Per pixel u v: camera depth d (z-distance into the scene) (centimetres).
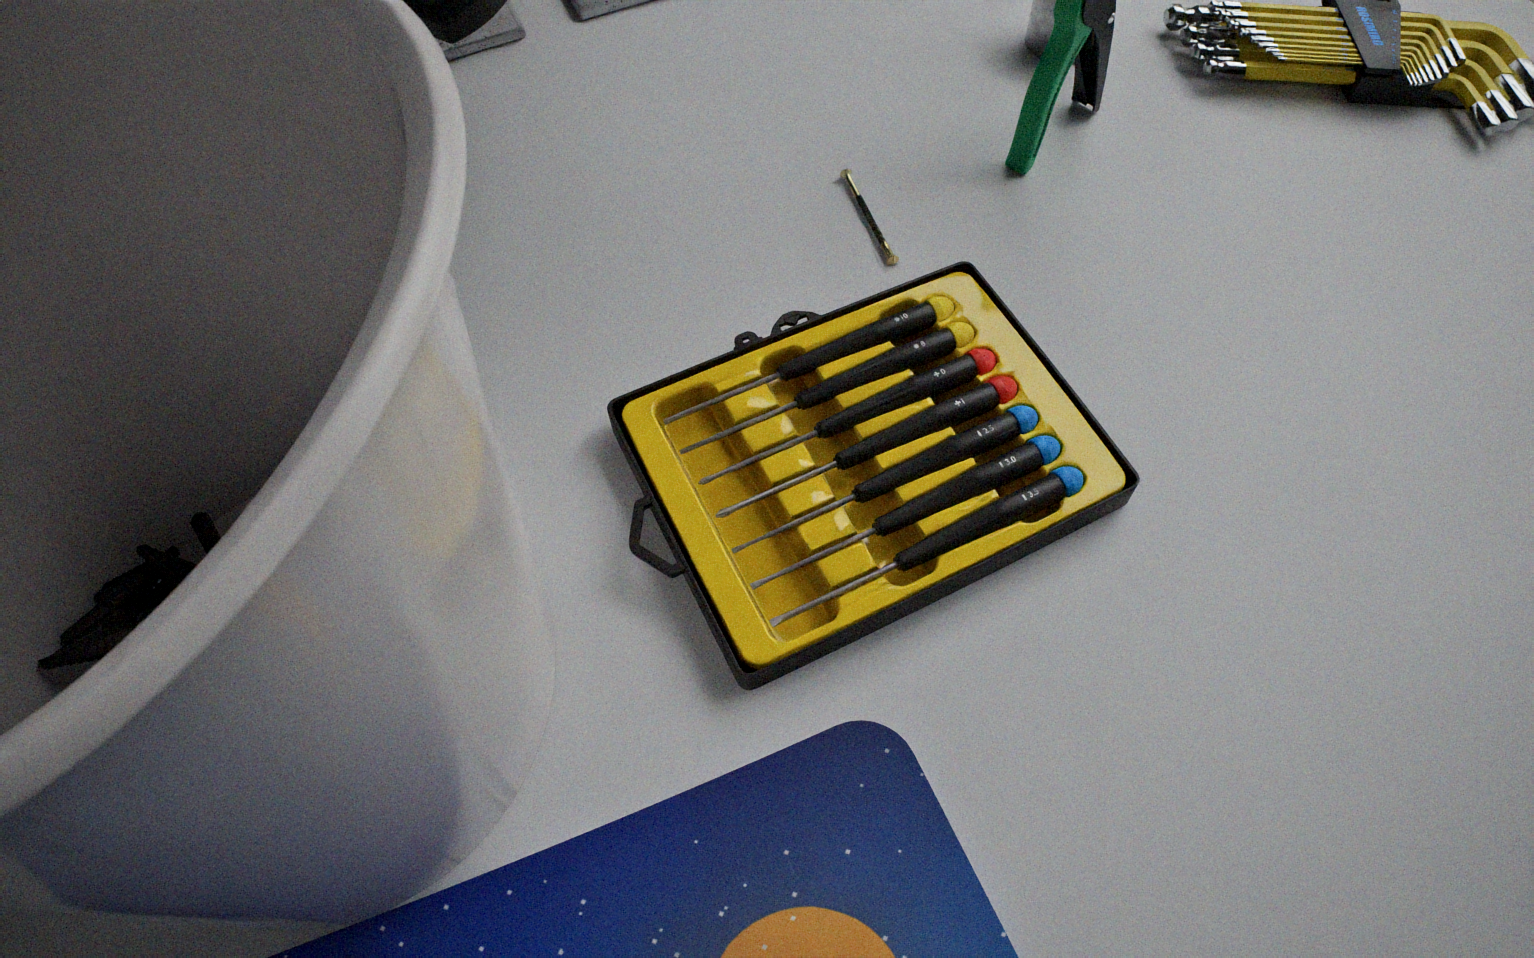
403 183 26.9
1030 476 44.8
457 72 62.5
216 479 43.5
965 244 53.3
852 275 52.2
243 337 38.3
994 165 56.6
